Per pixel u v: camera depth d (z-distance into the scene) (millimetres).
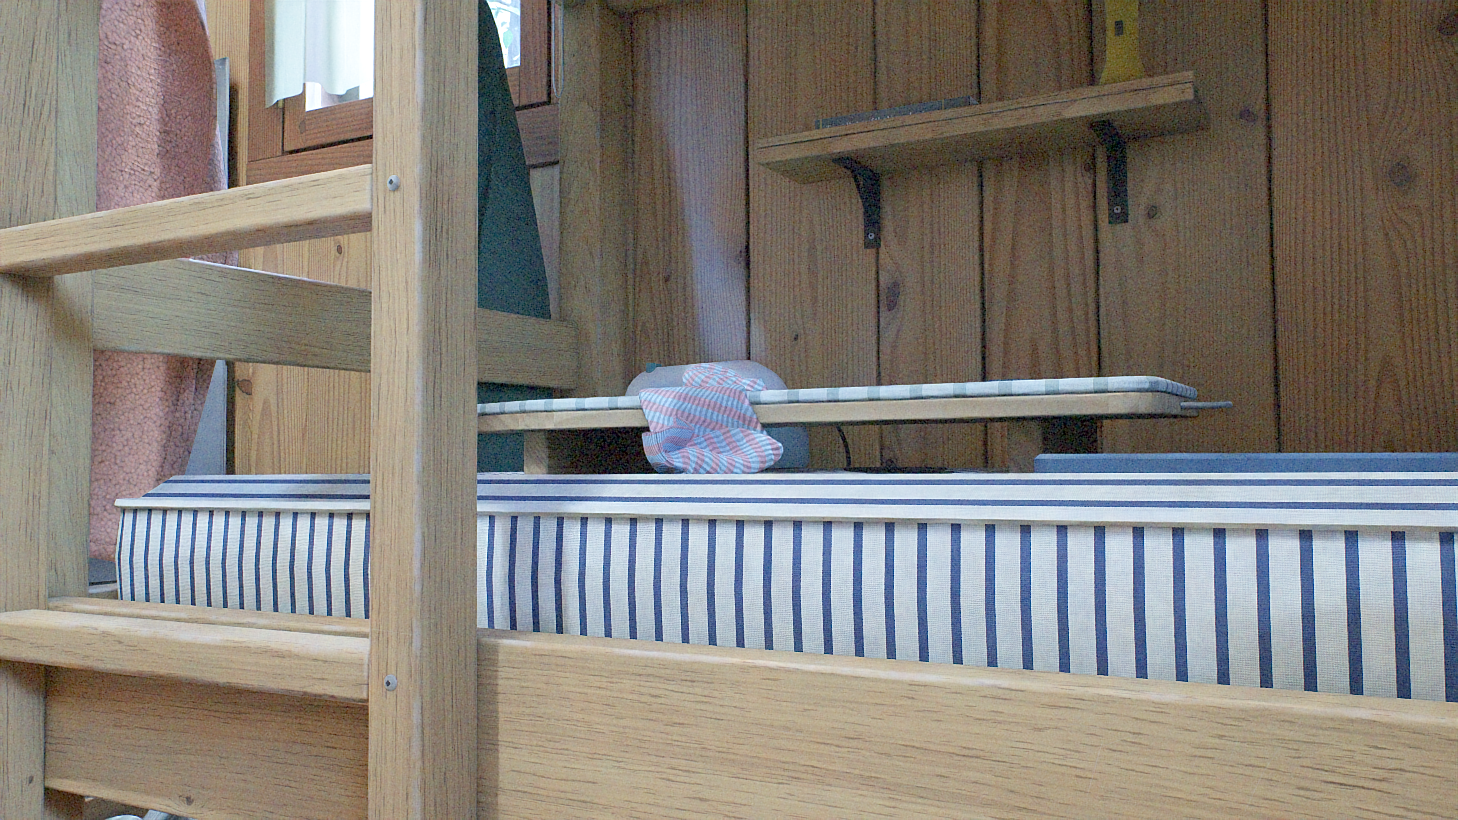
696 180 1626
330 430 1948
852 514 631
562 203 1646
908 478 654
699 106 1628
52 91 908
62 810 937
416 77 663
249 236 738
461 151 690
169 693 823
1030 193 1401
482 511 754
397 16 672
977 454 1420
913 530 618
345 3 1912
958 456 1431
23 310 883
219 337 1118
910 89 1480
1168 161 1328
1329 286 1244
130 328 1038
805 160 1421
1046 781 531
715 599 671
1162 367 1322
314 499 842
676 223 1639
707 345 1607
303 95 1985
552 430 977
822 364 1523
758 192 1579
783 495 672
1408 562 509
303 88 1986
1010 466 794
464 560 682
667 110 1653
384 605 659
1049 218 1389
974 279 1430
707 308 1609
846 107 1521
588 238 1622
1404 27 1220
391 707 653
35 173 894
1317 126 1256
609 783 644
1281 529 534
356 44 1894
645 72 1674
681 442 807
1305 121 1261
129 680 845
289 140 1997
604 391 1614
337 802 741
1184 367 1311
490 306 1502
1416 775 462
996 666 594
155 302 1060
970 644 600
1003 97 1422
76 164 964
